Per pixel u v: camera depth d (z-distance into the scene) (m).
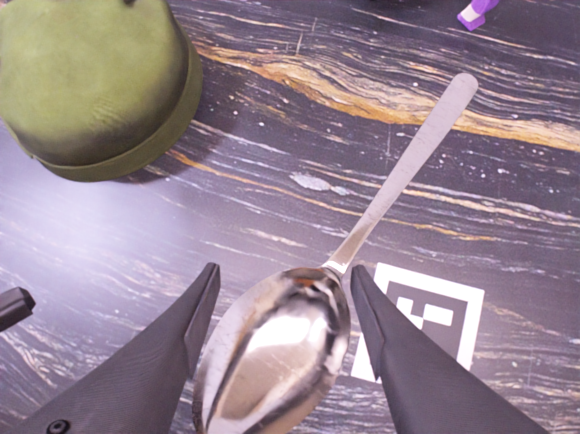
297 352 0.120
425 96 0.363
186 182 0.344
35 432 0.054
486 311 0.316
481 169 0.346
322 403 0.300
